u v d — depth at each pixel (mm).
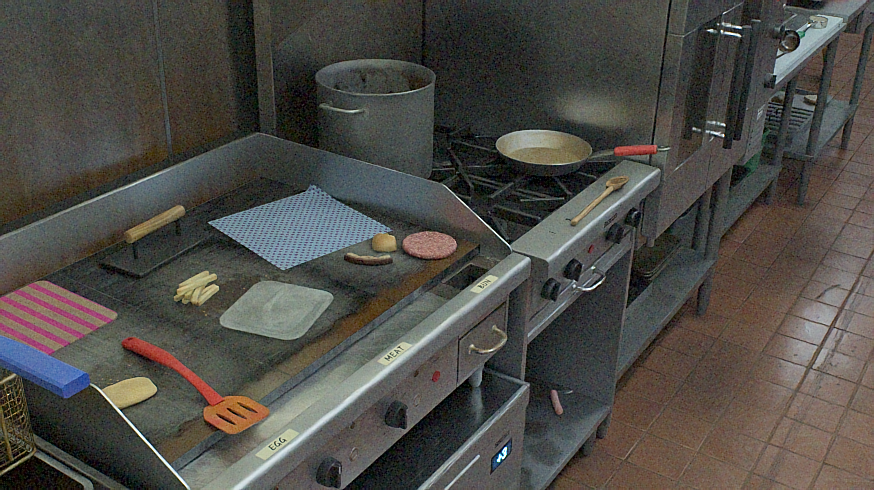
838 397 3108
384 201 2109
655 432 2927
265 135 2239
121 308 1741
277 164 2253
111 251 1938
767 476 2756
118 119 1977
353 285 1837
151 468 1333
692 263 3415
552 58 2482
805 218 4340
